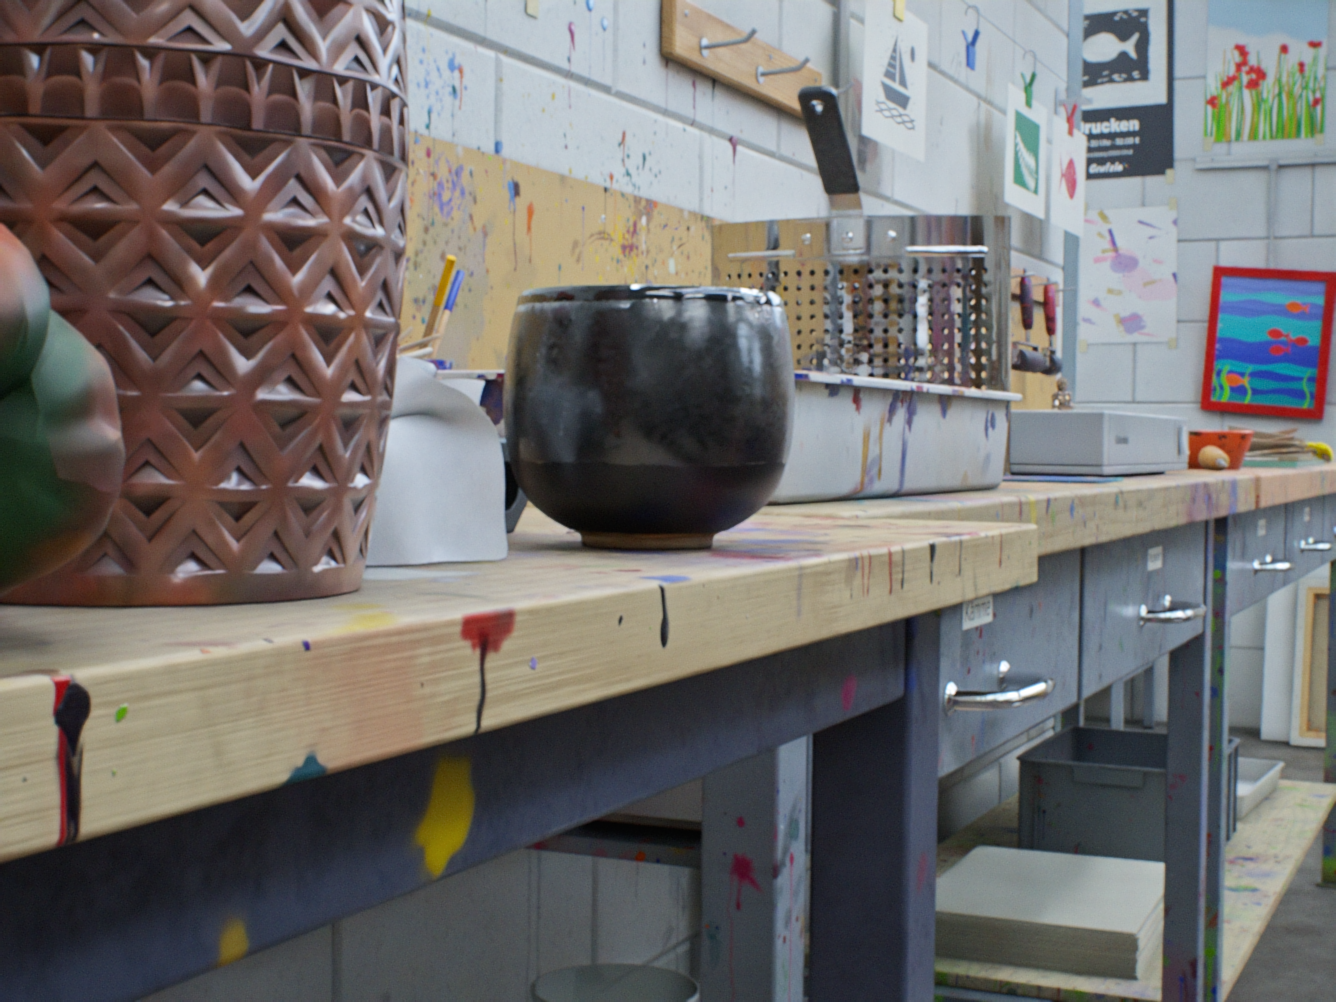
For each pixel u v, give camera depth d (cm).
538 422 52.8
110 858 30.8
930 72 315.8
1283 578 273.3
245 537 35.0
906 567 59.3
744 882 89.6
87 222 33.2
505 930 190.8
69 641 28.8
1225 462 228.4
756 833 89.3
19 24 33.0
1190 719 207.8
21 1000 29.1
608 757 47.6
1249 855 310.6
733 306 52.5
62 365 25.9
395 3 37.4
